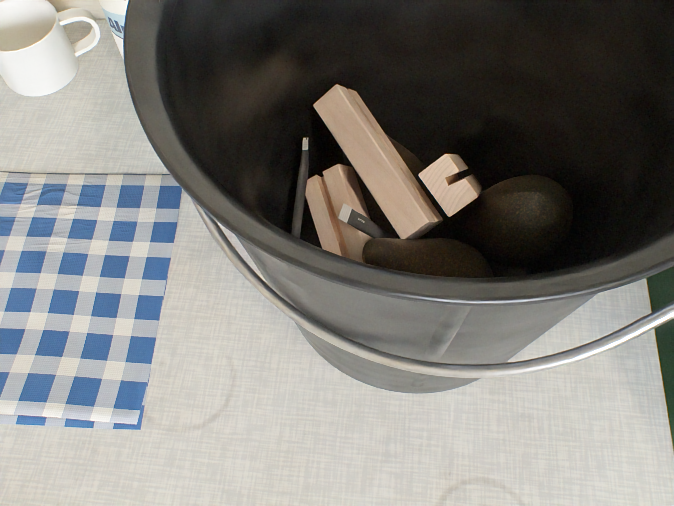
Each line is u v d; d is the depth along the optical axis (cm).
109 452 46.3
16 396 48.2
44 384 48.6
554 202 42.9
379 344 34.9
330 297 29.8
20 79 61.6
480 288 23.0
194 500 44.6
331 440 46.4
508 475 45.0
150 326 50.8
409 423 46.9
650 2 36.8
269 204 48.0
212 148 36.1
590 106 43.3
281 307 36.7
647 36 37.5
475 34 46.5
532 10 43.2
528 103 47.9
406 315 28.5
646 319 28.9
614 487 44.5
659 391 47.8
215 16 36.6
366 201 49.8
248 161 43.4
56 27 60.5
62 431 47.1
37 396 48.1
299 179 48.7
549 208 42.8
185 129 29.8
